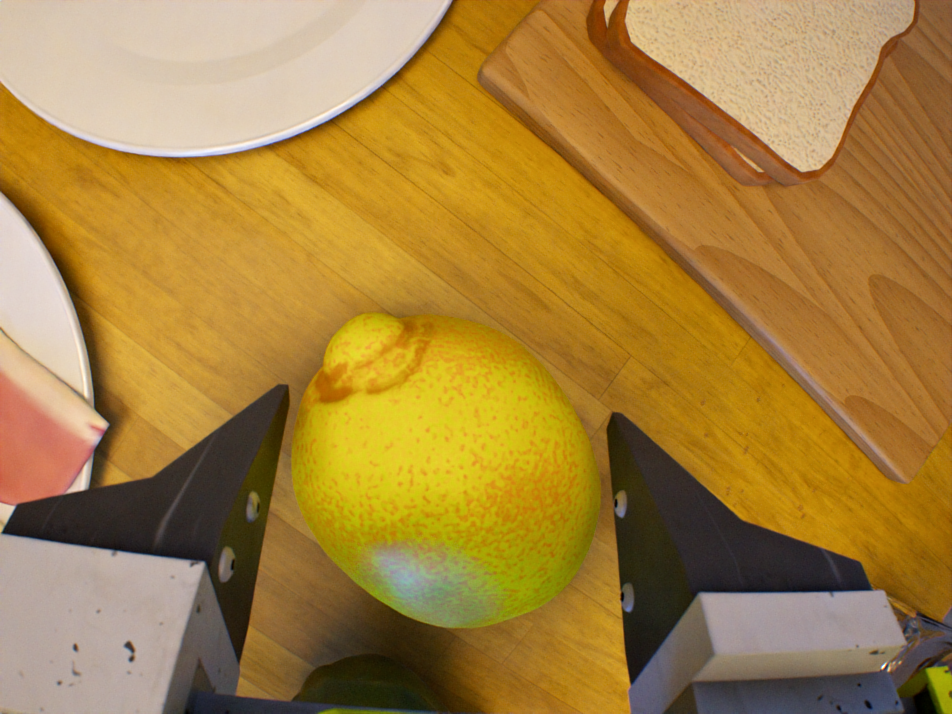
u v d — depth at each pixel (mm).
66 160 230
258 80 224
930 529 286
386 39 224
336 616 256
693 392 266
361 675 219
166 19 222
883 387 259
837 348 255
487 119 248
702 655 97
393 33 224
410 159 246
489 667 265
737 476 271
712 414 267
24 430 221
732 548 113
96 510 103
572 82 234
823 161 223
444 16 243
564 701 270
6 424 222
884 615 100
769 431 271
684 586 107
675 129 240
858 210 252
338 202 244
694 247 244
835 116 222
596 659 270
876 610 101
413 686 225
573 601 267
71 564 91
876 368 258
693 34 214
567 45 233
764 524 274
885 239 254
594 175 242
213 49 225
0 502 224
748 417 269
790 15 218
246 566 122
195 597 91
